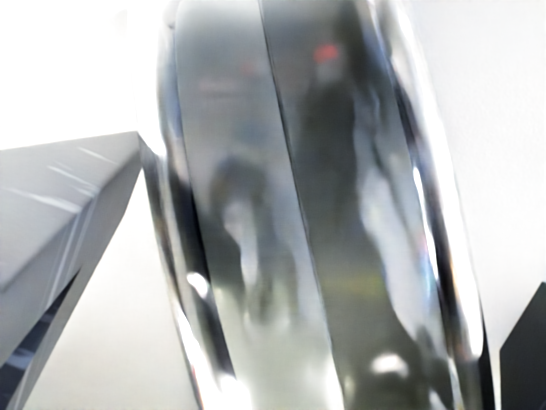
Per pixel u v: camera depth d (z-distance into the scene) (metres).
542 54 0.150
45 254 0.073
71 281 0.094
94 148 0.096
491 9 0.146
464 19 0.147
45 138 0.154
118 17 0.145
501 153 0.159
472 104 0.154
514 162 0.159
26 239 0.071
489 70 0.151
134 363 0.176
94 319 0.171
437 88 0.153
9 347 0.074
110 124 0.153
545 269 0.170
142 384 0.179
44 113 0.152
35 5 0.143
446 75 0.152
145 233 0.163
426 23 0.147
